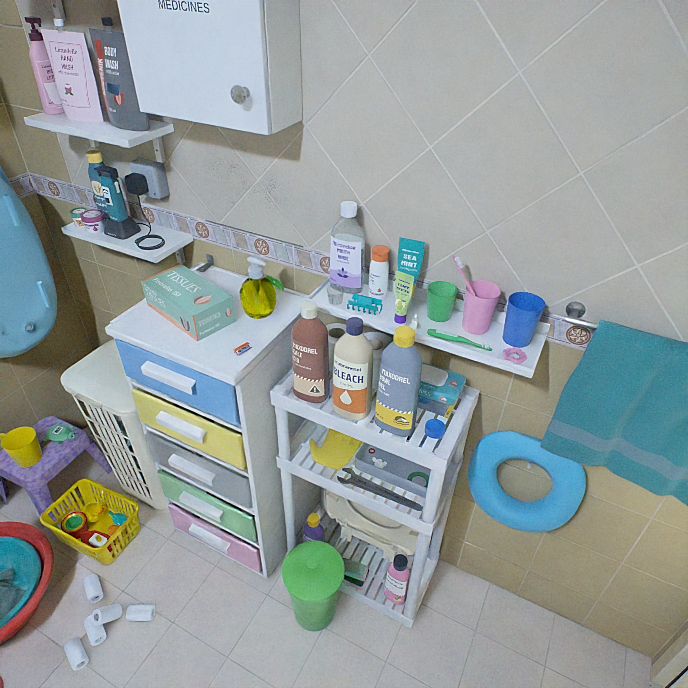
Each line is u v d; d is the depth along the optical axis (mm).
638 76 810
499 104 923
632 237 940
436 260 1154
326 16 980
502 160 973
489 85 914
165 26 1001
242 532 1546
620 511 1298
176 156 1346
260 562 1649
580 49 826
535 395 1227
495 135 955
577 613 1595
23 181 1673
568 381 1091
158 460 1596
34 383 1935
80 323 2039
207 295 1246
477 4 859
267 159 1219
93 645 1539
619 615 1510
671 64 783
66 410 2106
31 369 1906
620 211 926
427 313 1169
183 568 1742
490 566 1671
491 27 867
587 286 1028
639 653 1557
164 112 1116
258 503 1439
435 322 1158
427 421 1183
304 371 1196
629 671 1518
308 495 1793
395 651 1551
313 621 1535
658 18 762
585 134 886
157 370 1238
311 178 1190
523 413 1273
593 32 806
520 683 1489
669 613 1411
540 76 871
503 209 1023
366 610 1643
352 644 1564
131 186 1375
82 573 1723
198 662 1519
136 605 1605
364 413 1198
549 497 1324
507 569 1639
